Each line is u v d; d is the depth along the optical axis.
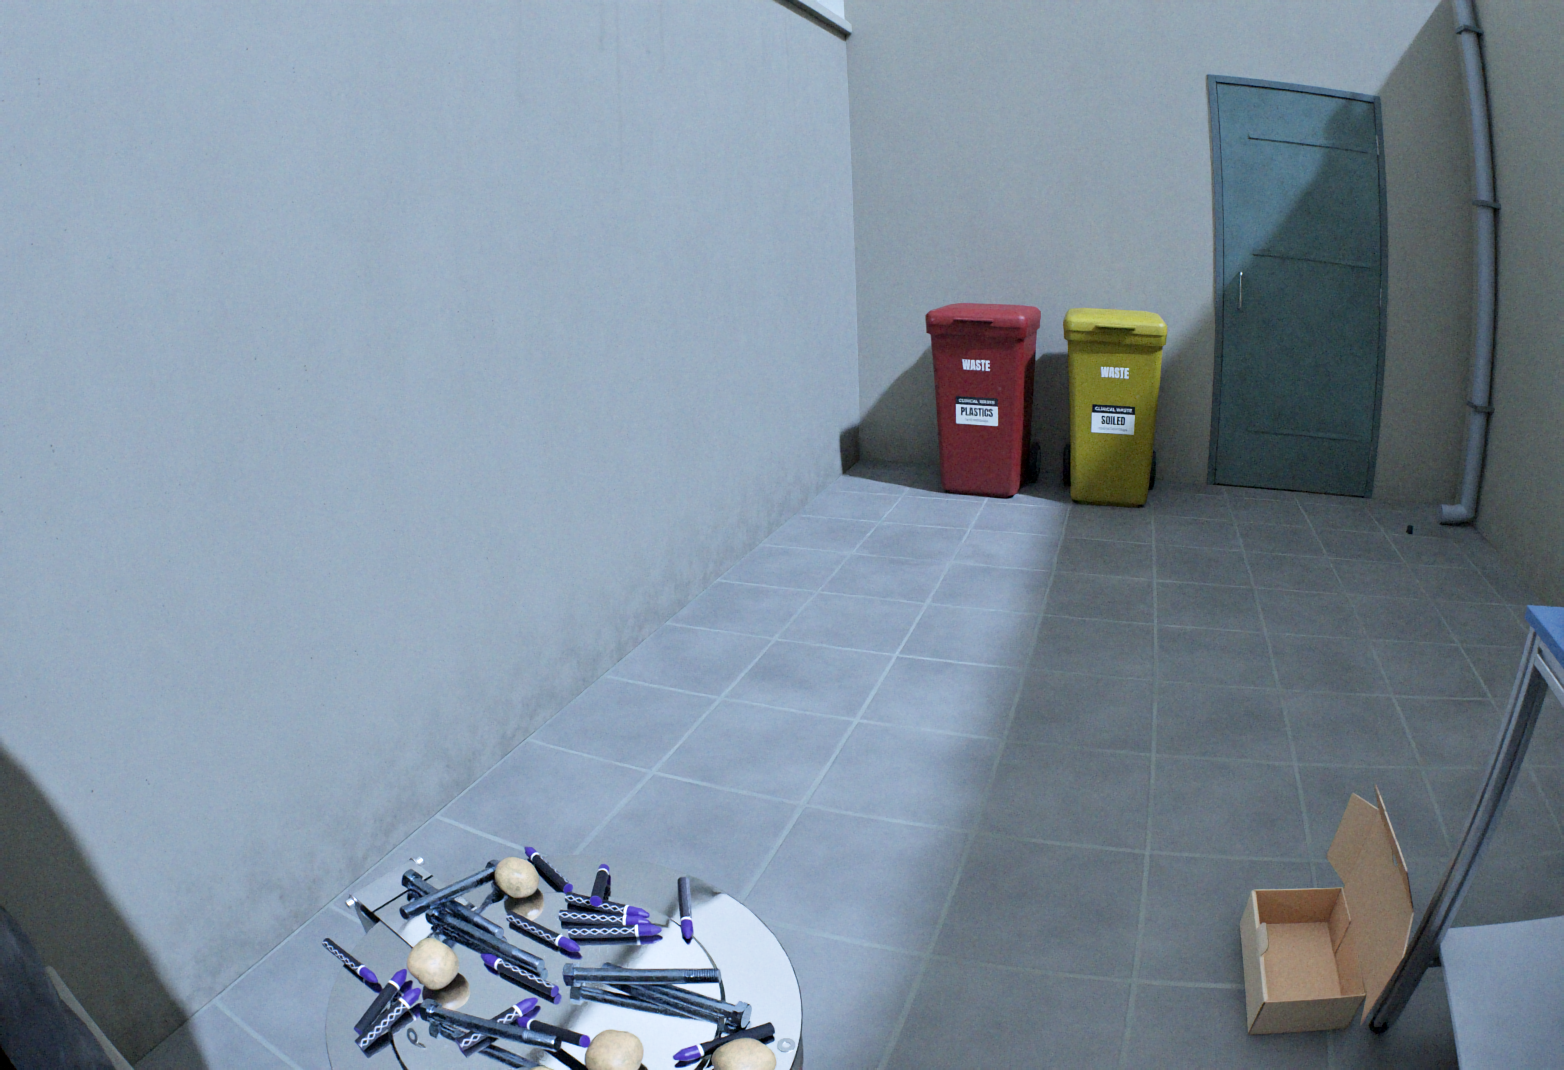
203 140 1.159
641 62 2.484
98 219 0.984
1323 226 3.607
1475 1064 0.699
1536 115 2.246
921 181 4.331
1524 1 2.032
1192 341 4.059
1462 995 0.837
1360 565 3.070
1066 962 1.412
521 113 2.003
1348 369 3.762
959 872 1.706
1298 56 3.372
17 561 0.902
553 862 0.884
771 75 3.399
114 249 1.029
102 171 0.967
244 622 1.385
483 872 0.825
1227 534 3.518
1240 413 4.061
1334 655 2.402
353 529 1.656
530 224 2.111
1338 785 1.777
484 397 2.026
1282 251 3.736
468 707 2.031
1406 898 1.030
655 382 2.790
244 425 1.364
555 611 2.368
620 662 2.697
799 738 2.253
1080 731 2.188
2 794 0.830
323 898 1.538
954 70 4.080
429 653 1.895
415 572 1.842
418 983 0.678
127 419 1.109
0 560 0.868
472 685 2.044
